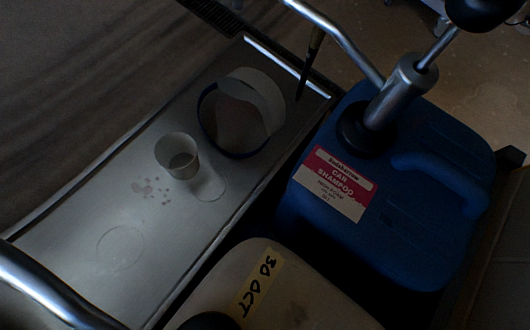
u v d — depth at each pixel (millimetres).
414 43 1727
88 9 1480
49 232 493
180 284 486
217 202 548
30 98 1285
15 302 460
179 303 606
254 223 683
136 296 478
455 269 376
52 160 1209
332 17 1705
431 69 281
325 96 664
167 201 536
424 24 1792
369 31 1709
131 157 554
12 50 1348
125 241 504
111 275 484
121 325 197
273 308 325
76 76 1349
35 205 1145
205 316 284
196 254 512
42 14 1430
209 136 591
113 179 536
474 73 1712
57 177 1189
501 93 1687
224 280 329
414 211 386
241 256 342
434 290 372
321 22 299
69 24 1435
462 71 1704
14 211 1131
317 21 300
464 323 431
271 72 667
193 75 625
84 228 502
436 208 395
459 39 1790
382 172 402
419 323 404
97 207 516
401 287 393
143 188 538
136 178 542
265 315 321
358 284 670
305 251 599
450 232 386
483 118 1608
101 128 1283
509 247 448
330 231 380
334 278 622
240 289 326
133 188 535
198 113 584
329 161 395
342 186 386
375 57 1648
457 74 1691
